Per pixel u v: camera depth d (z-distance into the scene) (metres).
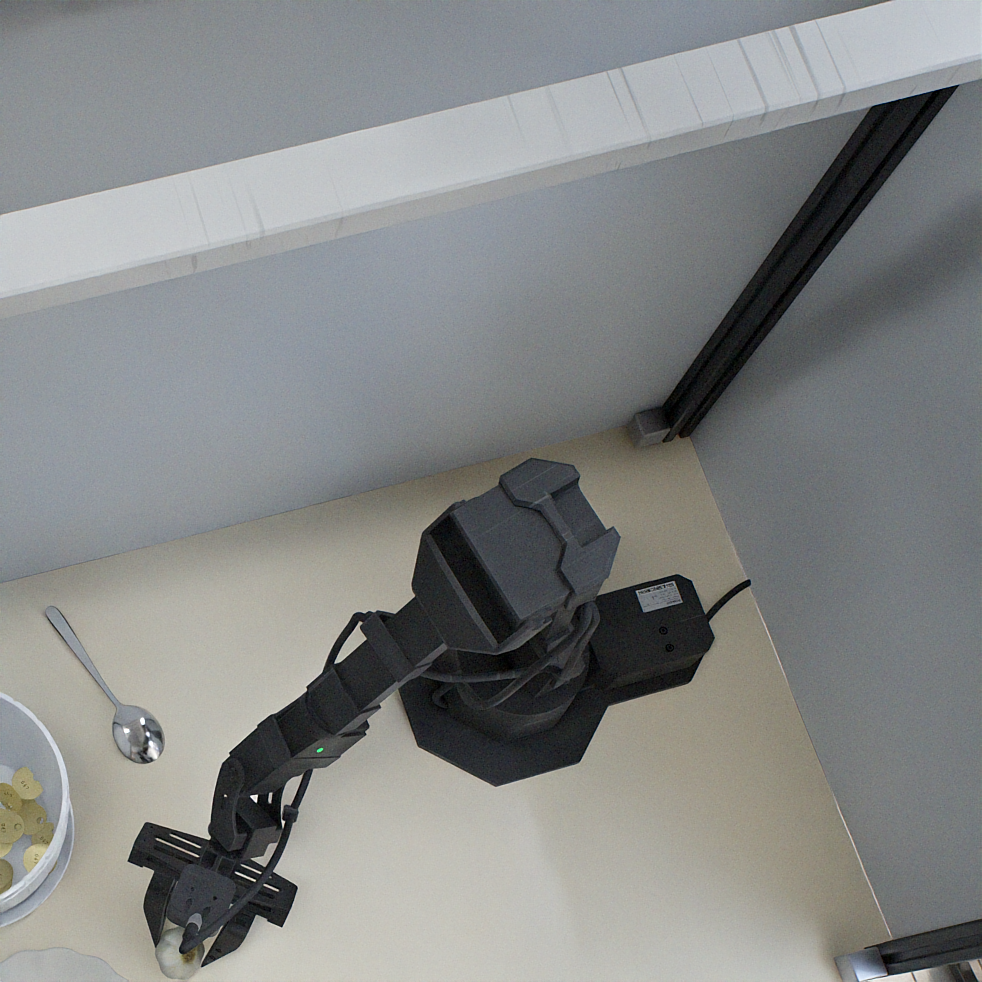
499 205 0.945
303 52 0.756
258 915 1.160
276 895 1.151
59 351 0.968
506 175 0.531
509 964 1.234
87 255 0.520
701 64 0.542
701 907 1.248
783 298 1.138
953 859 1.123
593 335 1.165
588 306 1.115
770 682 1.302
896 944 1.183
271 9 0.720
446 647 0.945
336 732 1.016
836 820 1.269
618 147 0.534
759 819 1.268
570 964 1.234
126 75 0.736
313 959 1.234
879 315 1.044
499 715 1.220
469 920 1.244
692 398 1.285
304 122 0.810
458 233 0.963
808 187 1.035
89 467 1.145
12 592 1.321
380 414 1.197
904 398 1.039
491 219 0.958
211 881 1.076
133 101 0.756
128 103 0.756
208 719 1.290
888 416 1.062
